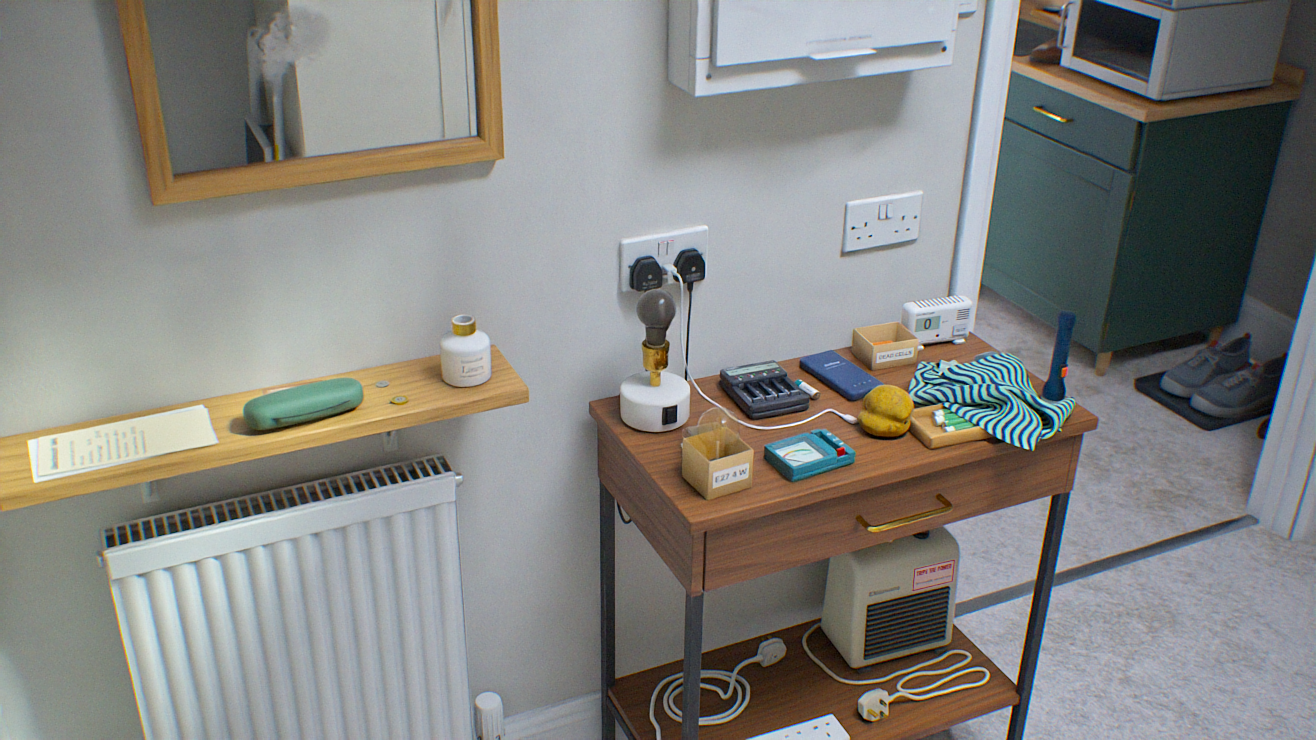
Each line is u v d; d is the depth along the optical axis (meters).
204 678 1.885
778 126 1.991
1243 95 3.486
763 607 2.441
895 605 2.295
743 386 2.049
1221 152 3.551
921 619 2.328
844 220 2.121
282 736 1.989
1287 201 3.690
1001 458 1.978
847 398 2.053
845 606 2.306
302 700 1.975
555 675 2.297
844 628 2.324
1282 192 3.700
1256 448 3.440
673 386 1.973
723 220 2.025
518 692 2.278
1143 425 3.540
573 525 2.166
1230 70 3.439
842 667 2.347
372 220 1.786
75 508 1.790
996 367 2.053
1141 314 3.704
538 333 1.975
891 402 1.924
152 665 1.840
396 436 1.946
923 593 2.309
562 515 2.147
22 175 1.576
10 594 1.806
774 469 1.874
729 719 2.221
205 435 1.706
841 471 1.871
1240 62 3.441
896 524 1.888
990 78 2.095
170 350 1.748
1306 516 3.043
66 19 1.521
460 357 1.803
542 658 2.267
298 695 1.968
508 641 2.218
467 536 2.086
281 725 1.979
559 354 2.007
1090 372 3.805
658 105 1.891
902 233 2.173
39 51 1.524
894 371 2.139
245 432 1.717
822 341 2.216
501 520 2.100
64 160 1.588
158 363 1.749
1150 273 3.645
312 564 1.876
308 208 1.741
